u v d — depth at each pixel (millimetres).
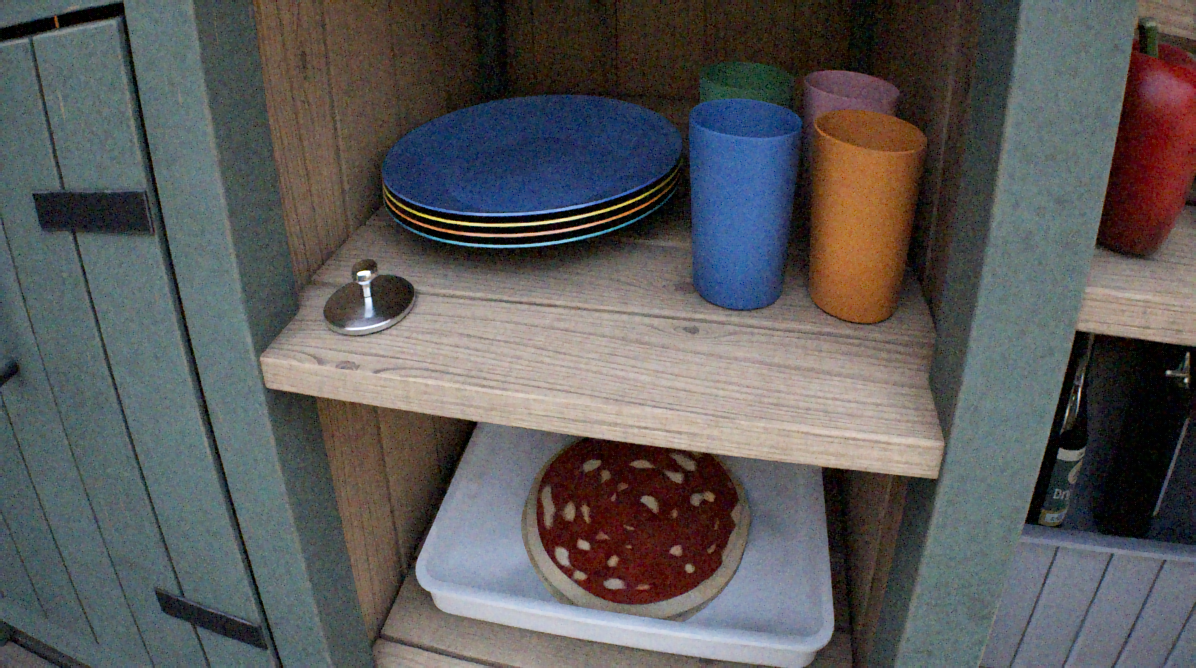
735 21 828
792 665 634
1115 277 326
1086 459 769
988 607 398
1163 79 295
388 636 686
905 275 515
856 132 481
